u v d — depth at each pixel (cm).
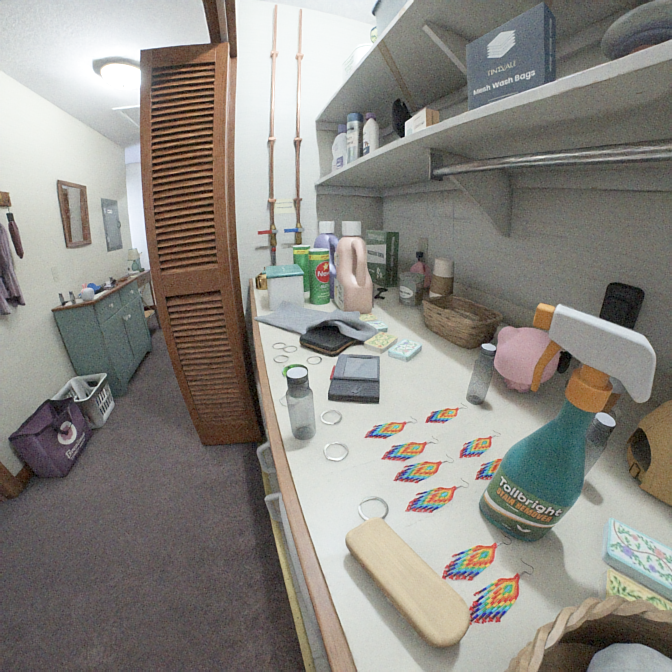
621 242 38.4
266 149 108.1
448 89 68.8
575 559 14.3
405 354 52.9
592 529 16.3
